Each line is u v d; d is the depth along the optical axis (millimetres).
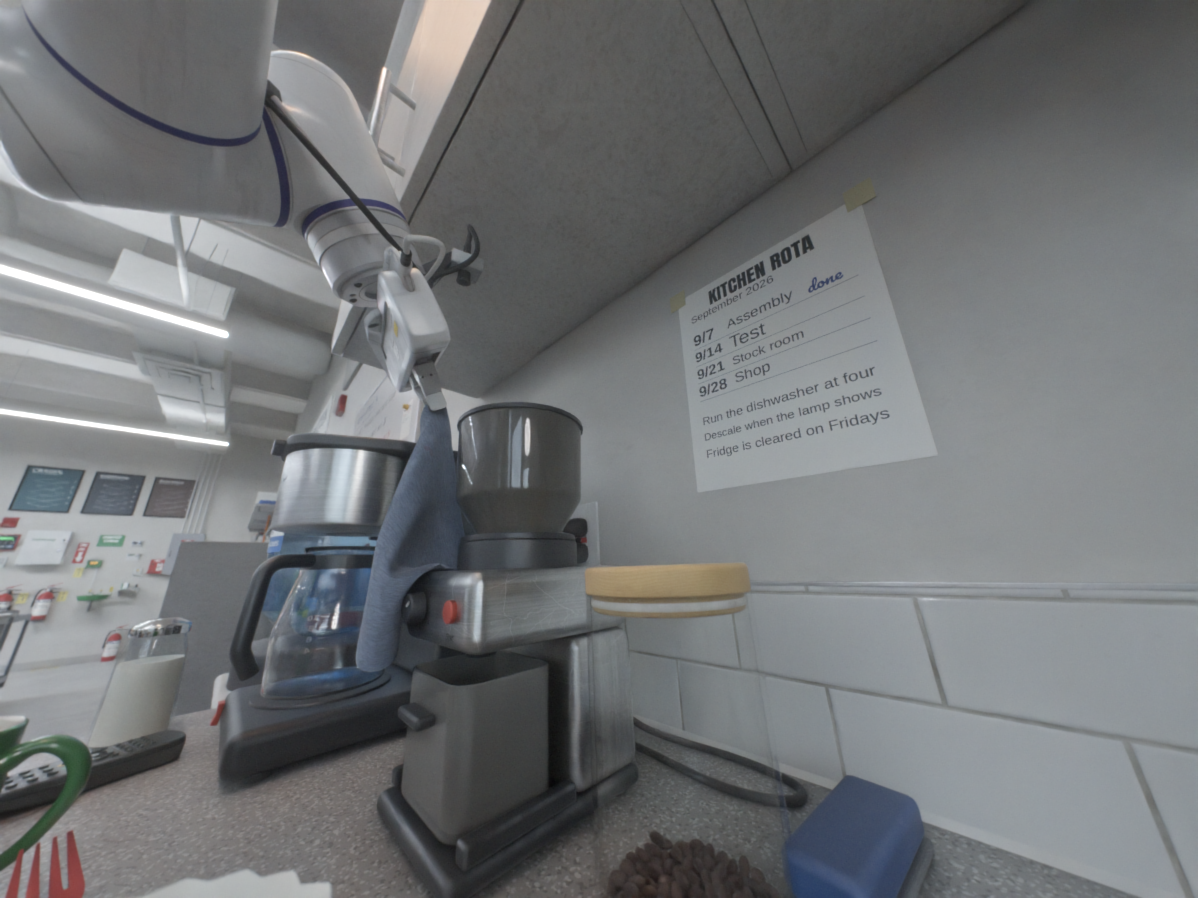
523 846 224
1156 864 192
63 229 3126
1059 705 222
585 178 421
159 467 5985
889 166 353
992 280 285
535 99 348
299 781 327
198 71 208
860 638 297
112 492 5581
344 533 524
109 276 2901
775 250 422
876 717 281
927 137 334
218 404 4678
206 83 215
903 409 310
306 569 447
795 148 398
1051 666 227
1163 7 249
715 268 481
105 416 5719
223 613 1632
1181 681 196
